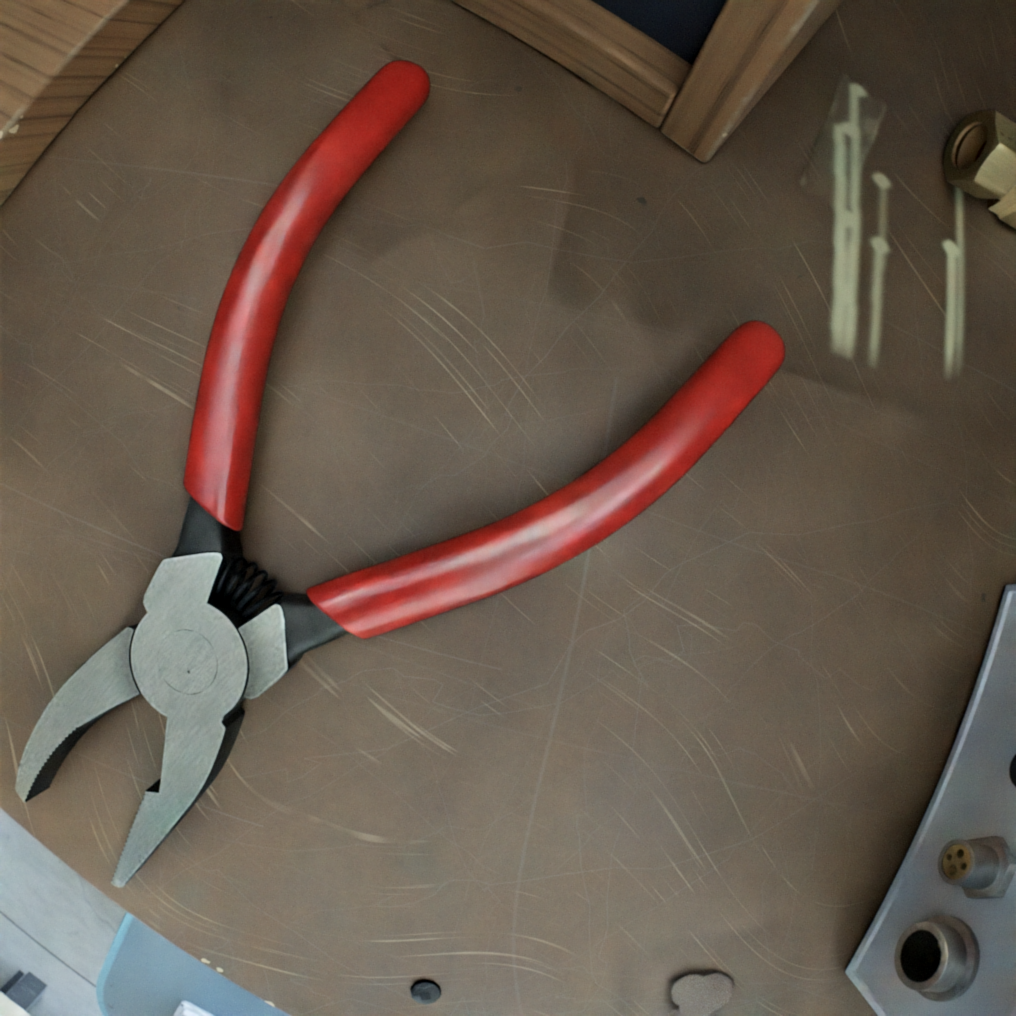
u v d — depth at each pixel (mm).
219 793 124
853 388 144
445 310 136
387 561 121
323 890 124
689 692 135
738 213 145
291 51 139
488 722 131
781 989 131
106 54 127
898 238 149
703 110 128
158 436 129
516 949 127
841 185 148
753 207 145
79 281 130
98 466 127
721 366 127
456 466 134
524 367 137
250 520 130
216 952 120
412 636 131
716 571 137
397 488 133
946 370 147
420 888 126
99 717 119
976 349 149
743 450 140
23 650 122
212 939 121
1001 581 144
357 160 126
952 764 136
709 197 144
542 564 121
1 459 125
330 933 123
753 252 144
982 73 160
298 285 134
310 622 116
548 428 136
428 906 126
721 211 144
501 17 139
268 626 115
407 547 132
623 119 144
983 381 148
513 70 143
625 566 136
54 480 126
